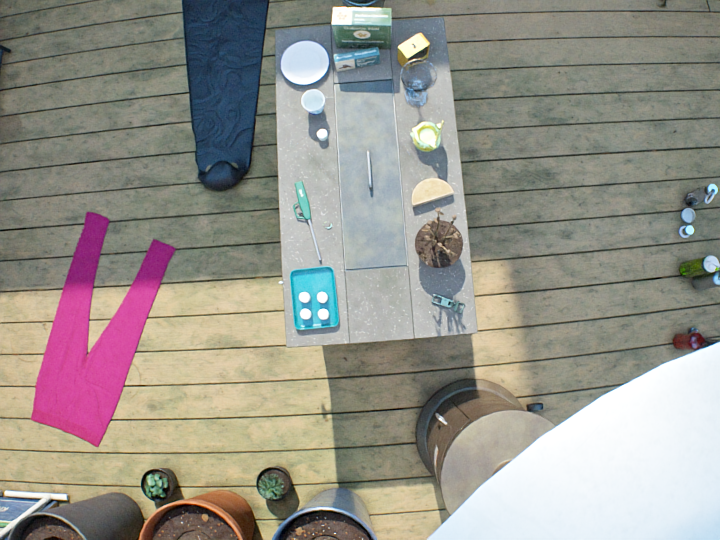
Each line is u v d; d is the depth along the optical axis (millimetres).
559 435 400
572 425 402
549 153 2615
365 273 1883
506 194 2576
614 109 2662
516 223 2552
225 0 2759
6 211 2550
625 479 376
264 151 2611
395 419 2381
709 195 2362
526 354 2436
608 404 404
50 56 2716
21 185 2576
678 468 373
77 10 2765
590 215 2558
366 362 2428
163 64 2699
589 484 380
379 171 1952
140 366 2414
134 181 2581
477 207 2563
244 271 2502
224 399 2391
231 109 2645
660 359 2429
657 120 2657
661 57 2720
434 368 2424
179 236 2531
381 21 1877
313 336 1842
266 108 2652
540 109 2658
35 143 2619
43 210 2552
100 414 2363
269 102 2658
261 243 2531
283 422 2375
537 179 2590
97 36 2733
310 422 2376
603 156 2614
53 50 2720
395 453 2352
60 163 2599
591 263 2515
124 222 2542
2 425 2347
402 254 1897
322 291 1868
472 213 2558
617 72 2700
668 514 359
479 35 2732
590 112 2657
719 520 351
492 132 2633
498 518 382
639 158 2614
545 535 370
